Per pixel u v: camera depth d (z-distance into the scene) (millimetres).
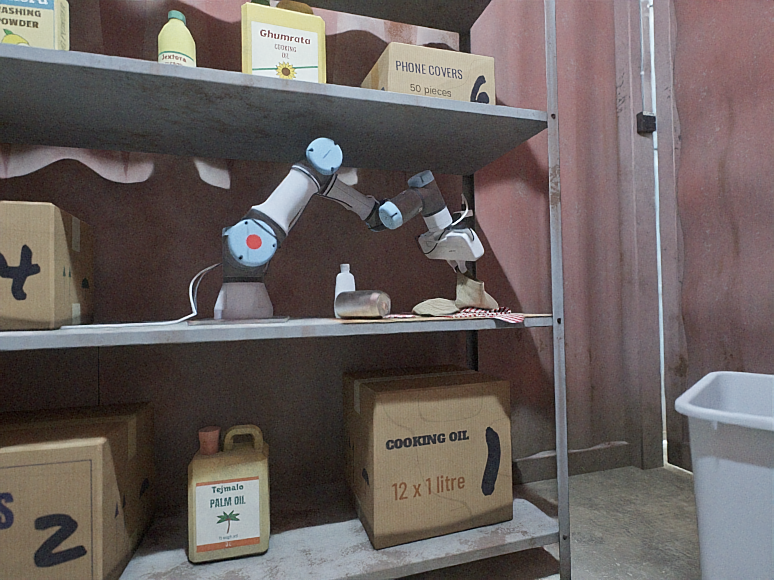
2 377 1091
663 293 1594
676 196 1545
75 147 1073
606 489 1418
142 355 1179
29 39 801
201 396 1206
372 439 923
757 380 826
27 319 761
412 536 925
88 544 738
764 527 551
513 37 1513
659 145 1601
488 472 990
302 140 1057
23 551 716
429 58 1006
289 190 852
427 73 999
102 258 1152
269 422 1251
